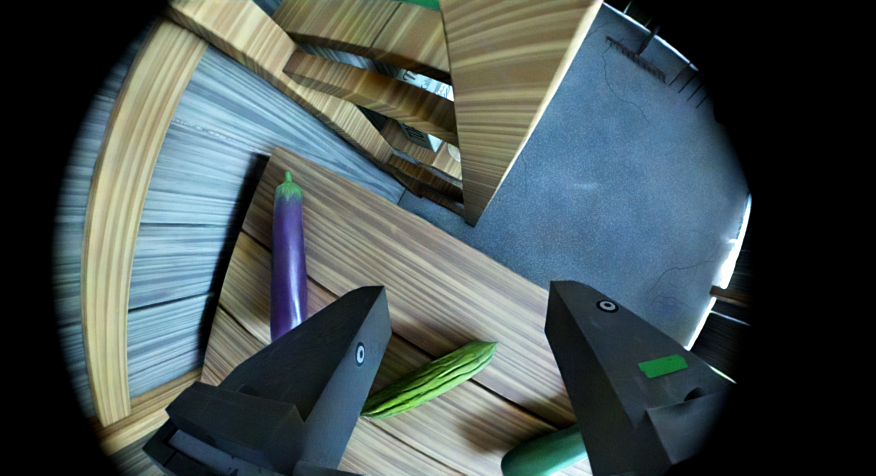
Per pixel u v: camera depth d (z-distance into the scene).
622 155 0.915
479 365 0.260
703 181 0.807
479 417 0.294
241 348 0.369
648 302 0.938
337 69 0.221
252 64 0.214
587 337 0.067
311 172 0.316
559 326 0.091
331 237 0.316
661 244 0.903
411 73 0.376
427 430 0.311
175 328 0.364
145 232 0.253
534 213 1.035
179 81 0.178
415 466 0.320
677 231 0.875
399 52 0.186
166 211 0.270
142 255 0.261
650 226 0.912
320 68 0.225
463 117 0.143
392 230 0.299
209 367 0.401
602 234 0.973
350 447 0.340
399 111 0.216
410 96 0.209
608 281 0.981
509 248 1.071
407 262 0.298
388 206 0.297
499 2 0.051
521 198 1.042
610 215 0.957
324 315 0.099
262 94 0.307
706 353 0.753
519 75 0.080
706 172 0.796
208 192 0.320
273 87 0.316
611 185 0.943
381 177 0.842
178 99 0.189
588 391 0.062
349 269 0.314
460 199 0.592
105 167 0.153
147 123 0.173
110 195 0.170
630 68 0.843
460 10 0.061
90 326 0.188
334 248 0.317
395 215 0.296
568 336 0.081
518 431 0.284
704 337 0.804
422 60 0.182
